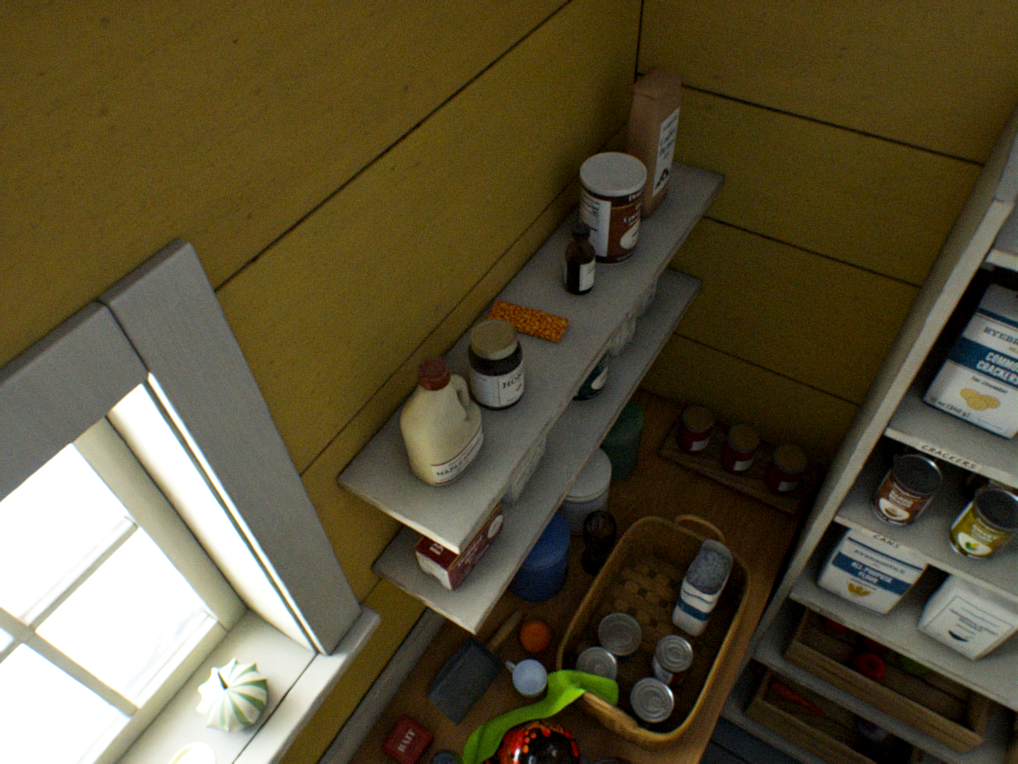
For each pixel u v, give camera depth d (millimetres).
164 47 549
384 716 1440
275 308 763
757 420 1791
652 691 1344
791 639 1781
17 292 525
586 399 1377
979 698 1657
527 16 961
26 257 521
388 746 1372
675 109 1196
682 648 1401
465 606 1139
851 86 1162
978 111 1091
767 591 1574
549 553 1455
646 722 1316
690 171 1395
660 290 1566
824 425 1683
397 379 1036
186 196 616
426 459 924
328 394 905
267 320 760
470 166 983
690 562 1577
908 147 1179
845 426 1651
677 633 1520
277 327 777
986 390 1049
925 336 970
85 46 500
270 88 648
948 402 1101
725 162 1370
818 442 1730
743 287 1543
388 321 957
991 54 1034
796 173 1310
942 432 1097
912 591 1542
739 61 1230
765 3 1148
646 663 1484
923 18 1049
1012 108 1065
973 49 1042
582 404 1380
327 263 807
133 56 531
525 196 1157
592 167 1162
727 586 1544
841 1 1090
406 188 878
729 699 2197
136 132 556
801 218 1364
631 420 1650
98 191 548
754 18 1172
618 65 1268
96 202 550
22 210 506
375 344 952
